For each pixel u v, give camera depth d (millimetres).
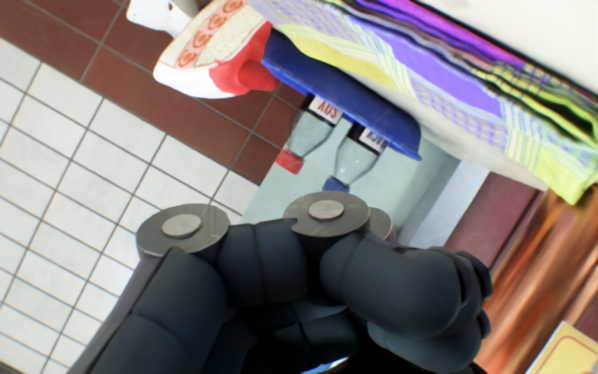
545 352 207
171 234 85
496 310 356
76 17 672
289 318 106
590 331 855
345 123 756
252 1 323
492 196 776
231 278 84
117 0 676
